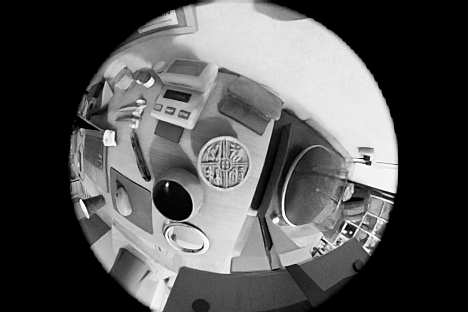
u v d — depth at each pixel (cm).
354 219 71.4
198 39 9.2
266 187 31.5
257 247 5.1
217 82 18.3
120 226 19.5
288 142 23.8
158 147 18.6
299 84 16.1
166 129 17.3
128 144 17.0
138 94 15.4
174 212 17.7
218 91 18.7
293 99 22.8
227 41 9.9
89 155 12.0
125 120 14.7
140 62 11.4
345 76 6.0
